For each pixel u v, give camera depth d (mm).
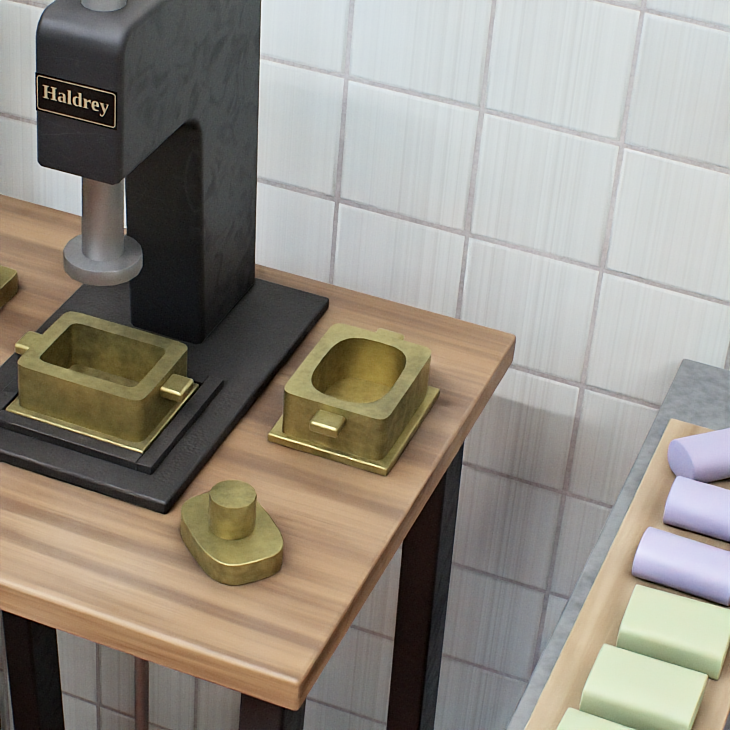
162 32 1373
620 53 1655
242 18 1509
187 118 1460
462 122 1748
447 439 1560
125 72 1333
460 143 1760
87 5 1340
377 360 1593
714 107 1647
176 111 1436
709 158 1674
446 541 1769
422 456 1539
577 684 1390
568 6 1651
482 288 1831
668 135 1677
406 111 1764
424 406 1581
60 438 1492
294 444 1532
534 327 1831
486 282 1826
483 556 1997
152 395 1488
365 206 1835
